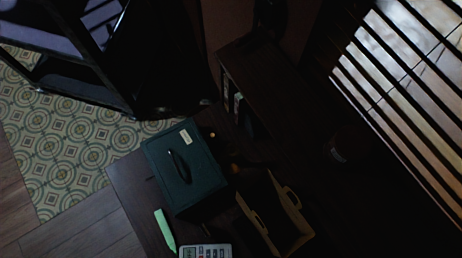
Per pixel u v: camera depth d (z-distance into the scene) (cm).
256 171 101.8
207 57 156.6
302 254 90.9
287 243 94.1
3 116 196.9
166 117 195.3
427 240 64.4
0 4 143.4
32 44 134.7
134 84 181.8
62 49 134.6
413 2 46.5
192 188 91.5
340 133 62.8
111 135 191.6
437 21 45.3
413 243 64.2
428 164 60.7
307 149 71.5
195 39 152.5
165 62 209.4
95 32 137.5
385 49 54.1
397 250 63.8
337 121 73.8
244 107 94.7
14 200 178.6
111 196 178.6
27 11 142.0
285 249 90.3
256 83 77.7
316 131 73.0
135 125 193.7
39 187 181.1
